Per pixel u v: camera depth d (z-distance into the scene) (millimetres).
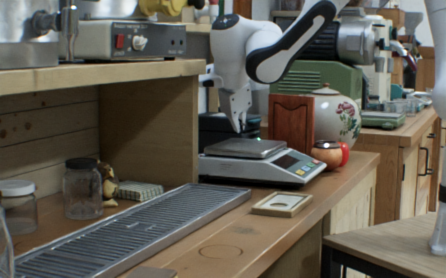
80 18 1172
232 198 1379
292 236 1230
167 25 1313
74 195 1438
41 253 971
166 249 1080
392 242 1428
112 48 1133
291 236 1224
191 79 1500
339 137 1897
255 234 1183
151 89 1538
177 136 1535
